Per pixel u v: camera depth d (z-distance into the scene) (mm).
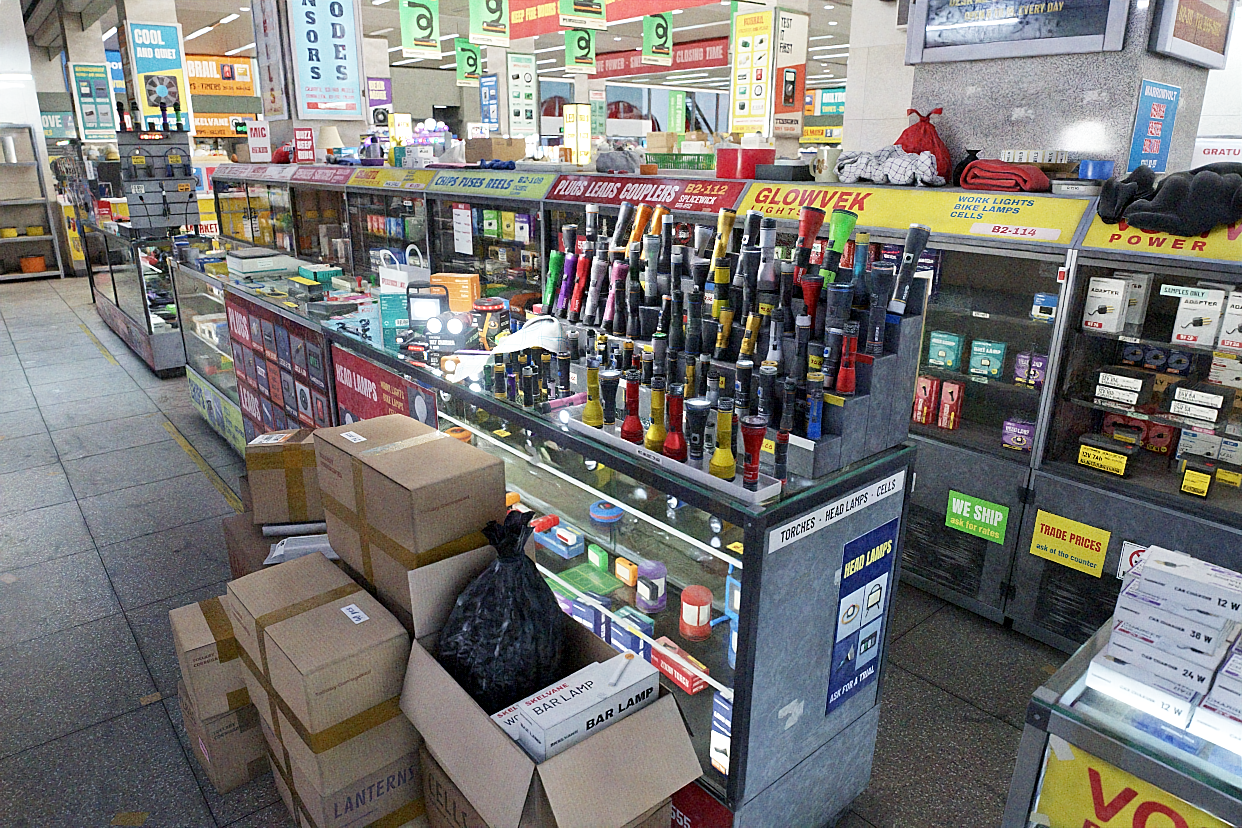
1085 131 2603
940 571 2707
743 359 1629
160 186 5251
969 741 2106
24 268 9683
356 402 2563
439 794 1609
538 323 1967
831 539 1457
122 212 10138
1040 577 2437
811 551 1422
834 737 1676
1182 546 2108
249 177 7731
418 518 1529
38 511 3427
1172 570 920
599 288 1996
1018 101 2747
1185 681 874
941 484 2638
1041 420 2354
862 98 6904
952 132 2951
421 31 14636
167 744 2077
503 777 1294
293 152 7498
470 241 4735
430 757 1618
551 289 2128
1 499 3542
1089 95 2569
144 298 5257
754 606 1342
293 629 1570
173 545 3144
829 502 1419
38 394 5103
